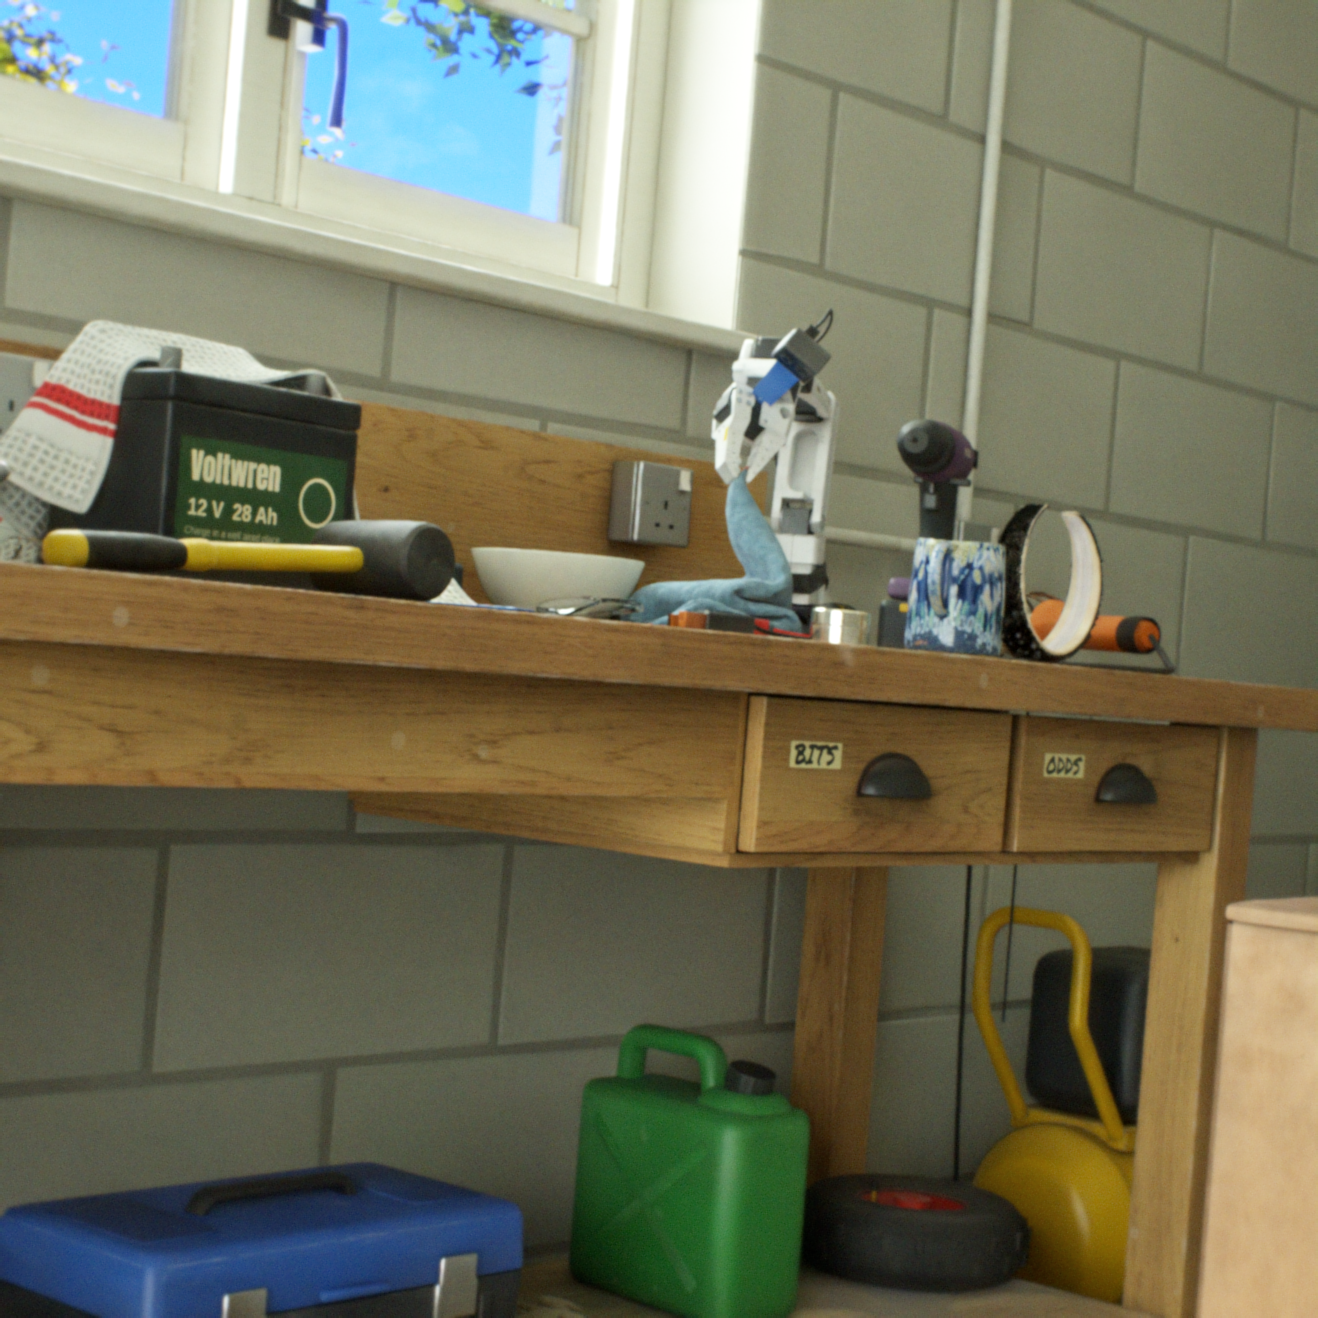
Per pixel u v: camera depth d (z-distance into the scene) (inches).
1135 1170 106.41
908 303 124.04
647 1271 99.67
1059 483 134.98
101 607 59.95
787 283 116.95
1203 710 98.91
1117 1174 121.45
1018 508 132.30
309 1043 98.02
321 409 76.30
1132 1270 106.25
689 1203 98.20
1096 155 135.69
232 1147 95.48
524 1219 107.61
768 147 115.34
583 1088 109.89
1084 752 96.84
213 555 65.97
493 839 104.91
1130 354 139.59
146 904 91.84
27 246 86.41
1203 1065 104.91
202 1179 94.50
